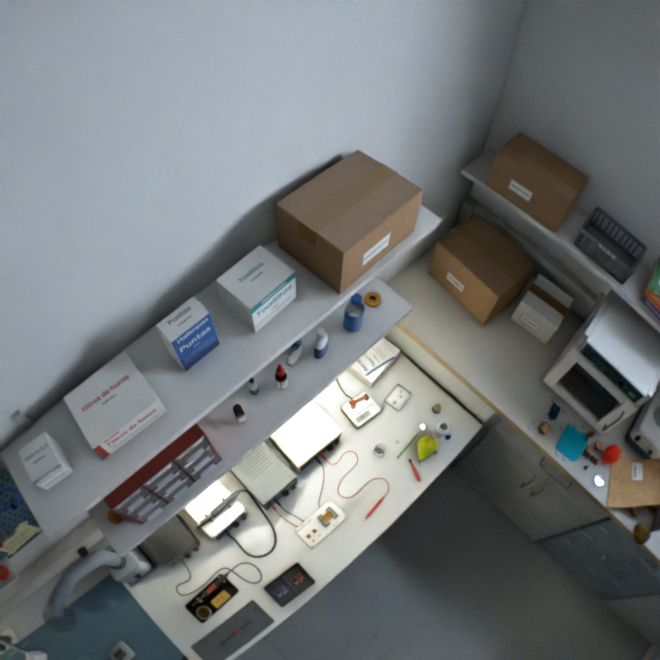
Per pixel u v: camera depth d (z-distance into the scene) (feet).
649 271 4.608
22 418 2.698
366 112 3.399
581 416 5.295
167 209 2.659
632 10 2.856
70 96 1.694
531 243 5.971
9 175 1.711
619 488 4.734
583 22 3.399
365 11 2.574
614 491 4.726
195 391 2.989
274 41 2.308
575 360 4.835
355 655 6.237
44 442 2.561
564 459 5.000
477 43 3.755
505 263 5.649
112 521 3.679
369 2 2.531
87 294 2.597
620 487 4.739
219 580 4.612
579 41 3.601
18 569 3.868
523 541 7.175
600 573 5.754
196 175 2.646
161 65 1.936
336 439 5.453
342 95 3.063
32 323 2.376
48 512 2.514
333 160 3.545
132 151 2.185
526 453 5.617
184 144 2.413
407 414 5.824
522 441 5.535
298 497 5.286
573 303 6.030
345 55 2.779
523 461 5.785
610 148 4.178
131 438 2.811
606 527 5.019
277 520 5.139
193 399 2.961
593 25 3.335
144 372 3.047
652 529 4.414
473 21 3.443
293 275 3.126
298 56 2.517
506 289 5.448
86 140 1.927
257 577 4.783
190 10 1.803
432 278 6.313
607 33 3.275
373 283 5.043
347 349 4.644
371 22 2.690
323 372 4.518
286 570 4.836
